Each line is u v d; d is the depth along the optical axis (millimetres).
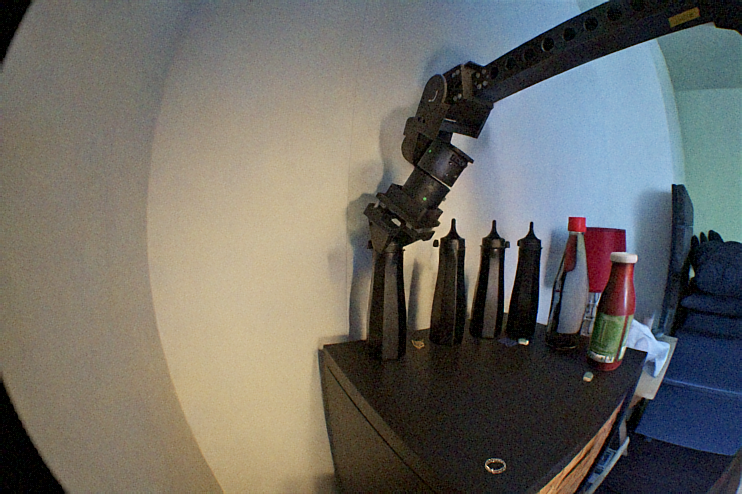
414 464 216
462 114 353
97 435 73
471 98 324
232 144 427
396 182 596
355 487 380
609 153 1183
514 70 263
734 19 52
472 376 371
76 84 90
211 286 416
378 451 284
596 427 218
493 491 155
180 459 237
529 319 499
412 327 632
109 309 183
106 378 134
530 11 864
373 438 295
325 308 529
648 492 392
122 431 120
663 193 934
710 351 537
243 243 448
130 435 132
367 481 324
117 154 211
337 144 529
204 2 345
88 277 145
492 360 417
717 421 377
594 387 291
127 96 205
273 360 474
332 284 536
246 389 441
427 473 198
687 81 1641
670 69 1614
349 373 370
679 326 725
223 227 428
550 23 942
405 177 606
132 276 270
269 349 471
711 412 426
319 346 523
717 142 1576
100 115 149
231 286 436
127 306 237
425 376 374
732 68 991
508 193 774
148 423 191
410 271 623
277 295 481
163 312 362
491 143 734
